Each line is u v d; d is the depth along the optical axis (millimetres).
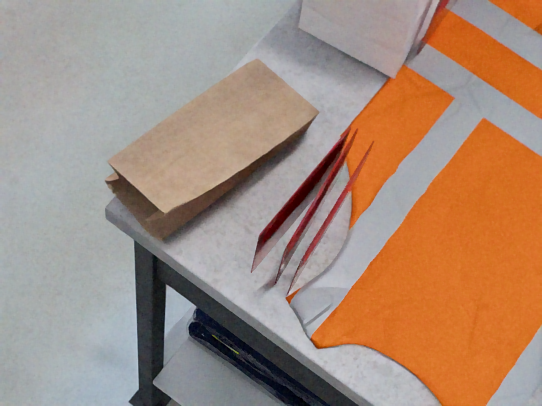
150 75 2248
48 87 2215
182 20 2305
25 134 2171
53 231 2101
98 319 2045
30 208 2114
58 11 2283
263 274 1248
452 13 1403
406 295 1249
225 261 1249
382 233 1276
